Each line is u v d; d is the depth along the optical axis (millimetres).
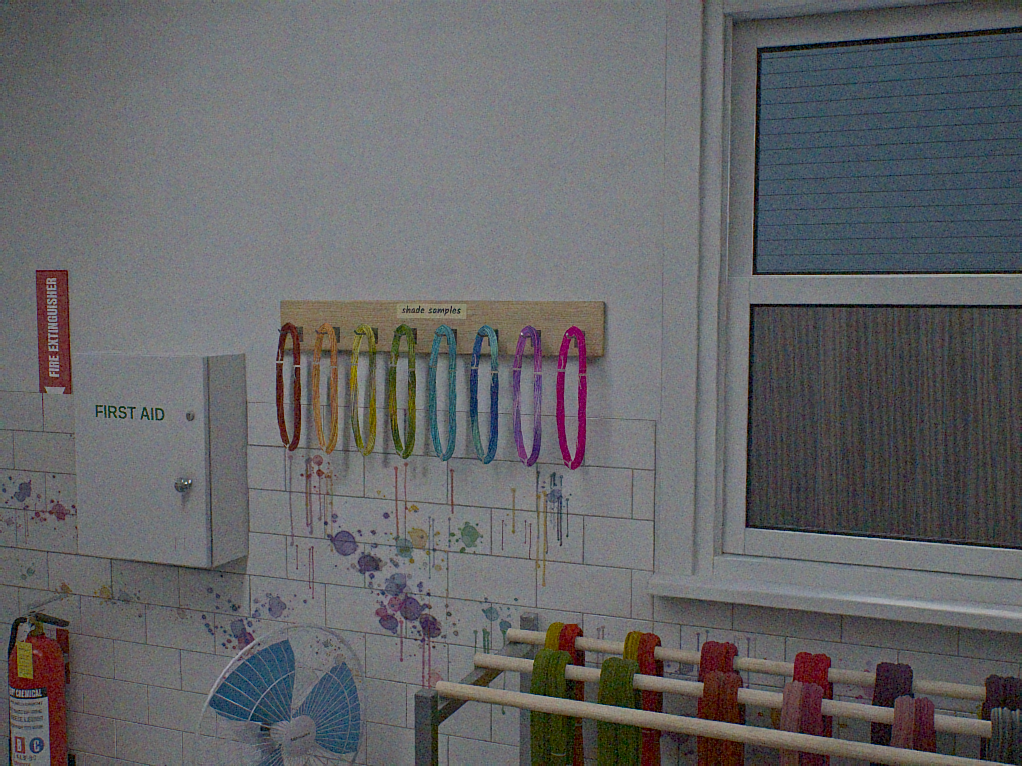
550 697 1775
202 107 2465
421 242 2287
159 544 2407
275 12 2376
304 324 2386
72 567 2703
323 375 2399
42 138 2644
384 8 2278
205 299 2501
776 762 2084
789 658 2060
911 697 1845
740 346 2087
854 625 2010
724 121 2053
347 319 2345
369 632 2399
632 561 2161
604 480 2170
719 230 2058
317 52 2345
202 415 2338
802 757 1764
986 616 1865
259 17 2392
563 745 1917
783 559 2088
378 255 2327
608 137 2120
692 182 2050
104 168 2581
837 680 1906
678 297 2076
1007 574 1941
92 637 2696
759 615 2075
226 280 2476
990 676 1819
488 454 2198
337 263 2365
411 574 2348
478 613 2296
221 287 2482
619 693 1863
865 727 2017
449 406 2222
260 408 2461
